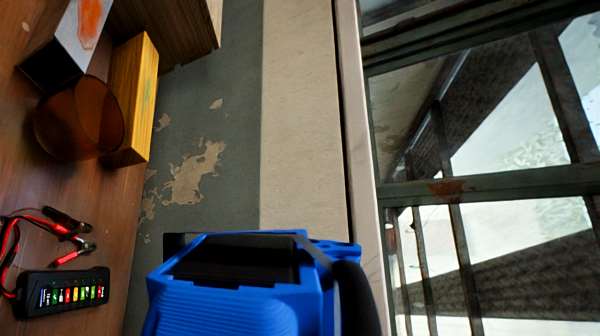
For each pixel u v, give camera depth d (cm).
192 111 44.8
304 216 30.2
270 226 32.1
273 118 36.0
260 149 35.6
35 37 24.6
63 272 27.5
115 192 38.7
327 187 29.7
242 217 34.2
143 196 45.6
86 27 24.5
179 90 48.2
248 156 36.3
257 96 38.3
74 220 29.6
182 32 36.3
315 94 33.6
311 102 33.6
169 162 44.4
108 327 36.8
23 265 25.2
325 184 29.9
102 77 36.3
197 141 42.3
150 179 45.8
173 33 36.6
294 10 39.1
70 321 30.5
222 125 40.3
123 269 40.3
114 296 38.1
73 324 30.9
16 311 24.0
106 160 35.6
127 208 41.5
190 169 41.4
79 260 31.9
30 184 26.0
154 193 44.3
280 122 35.2
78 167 32.0
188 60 40.6
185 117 45.3
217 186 37.7
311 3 37.8
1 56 23.6
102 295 33.0
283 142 34.2
